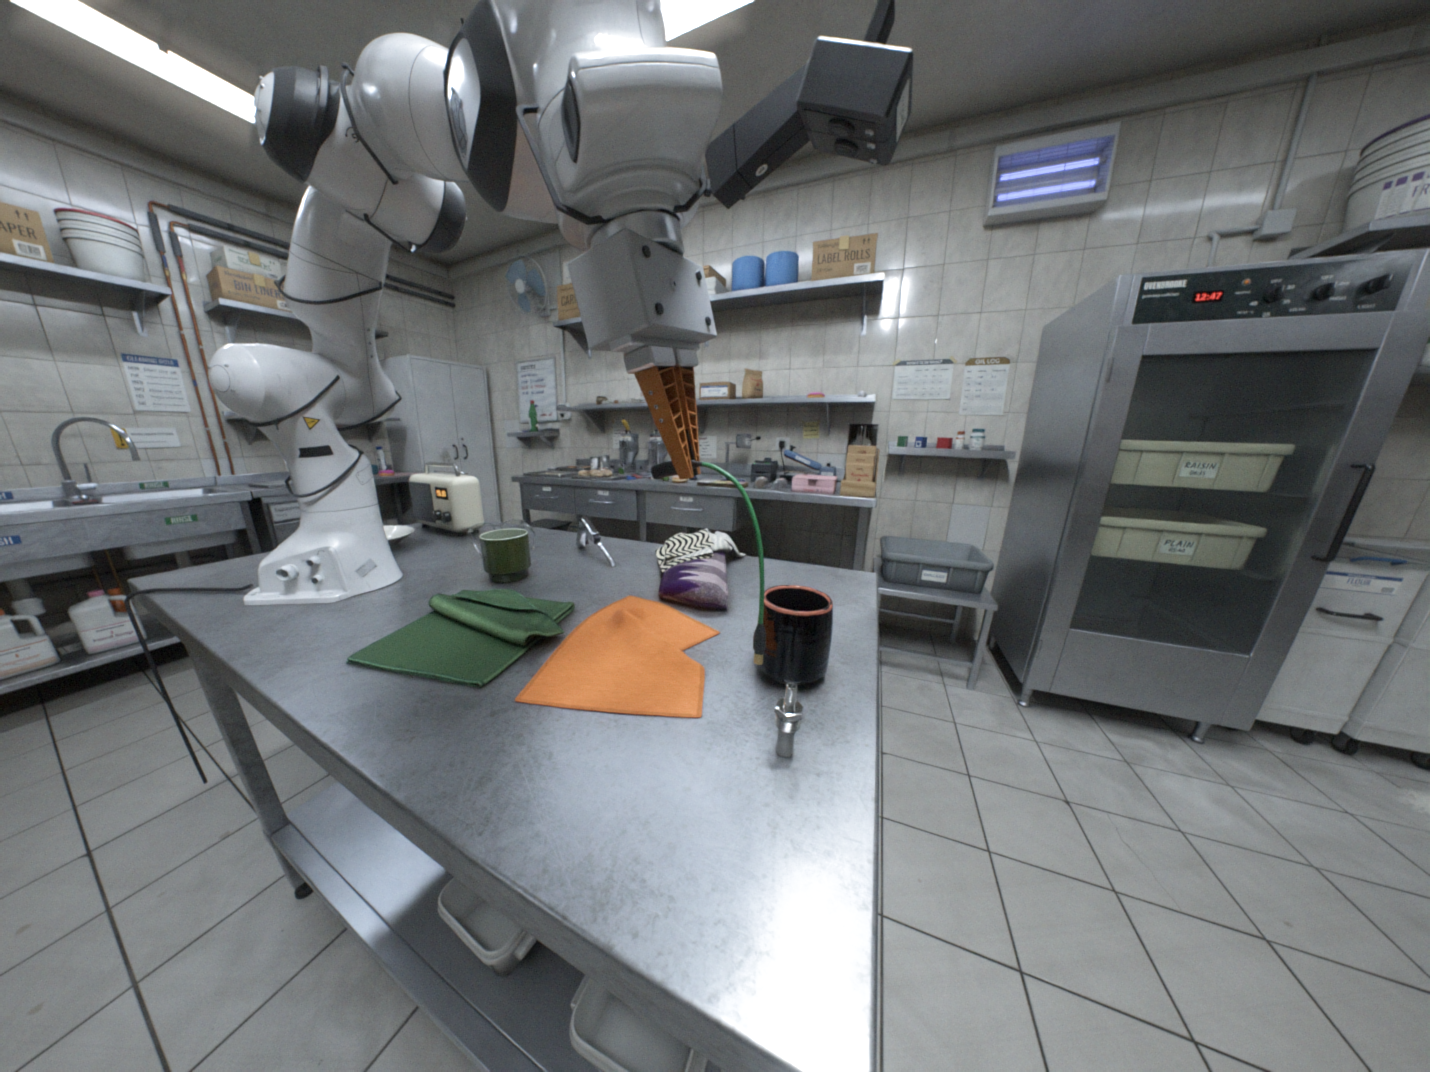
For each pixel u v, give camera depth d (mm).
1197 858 983
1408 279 924
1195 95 1367
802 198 2089
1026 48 1362
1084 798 1188
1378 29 1168
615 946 181
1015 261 1770
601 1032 550
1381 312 935
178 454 2044
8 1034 628
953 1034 688
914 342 2038
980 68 1457
